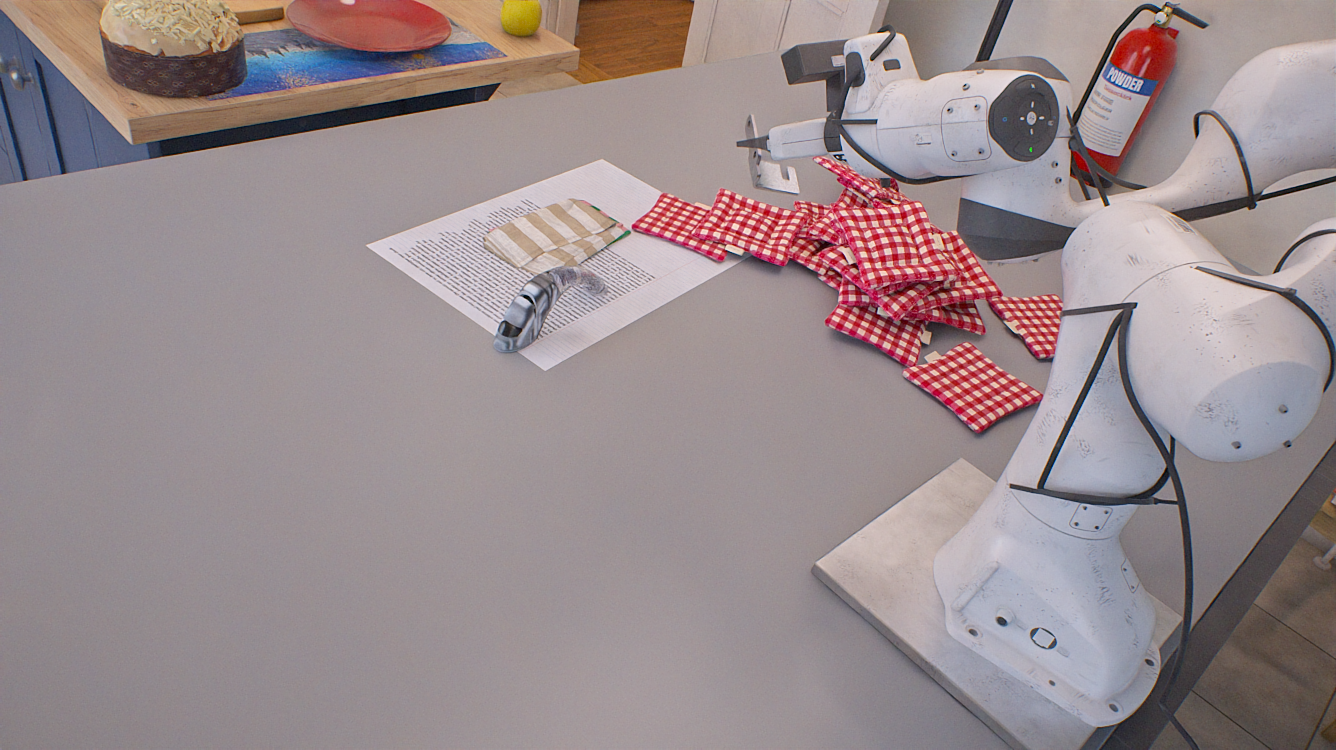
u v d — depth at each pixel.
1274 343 0.633
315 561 0.836
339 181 1.331
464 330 1.126
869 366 1.225
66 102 1.571
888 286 1.247
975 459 1.119
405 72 1.549
